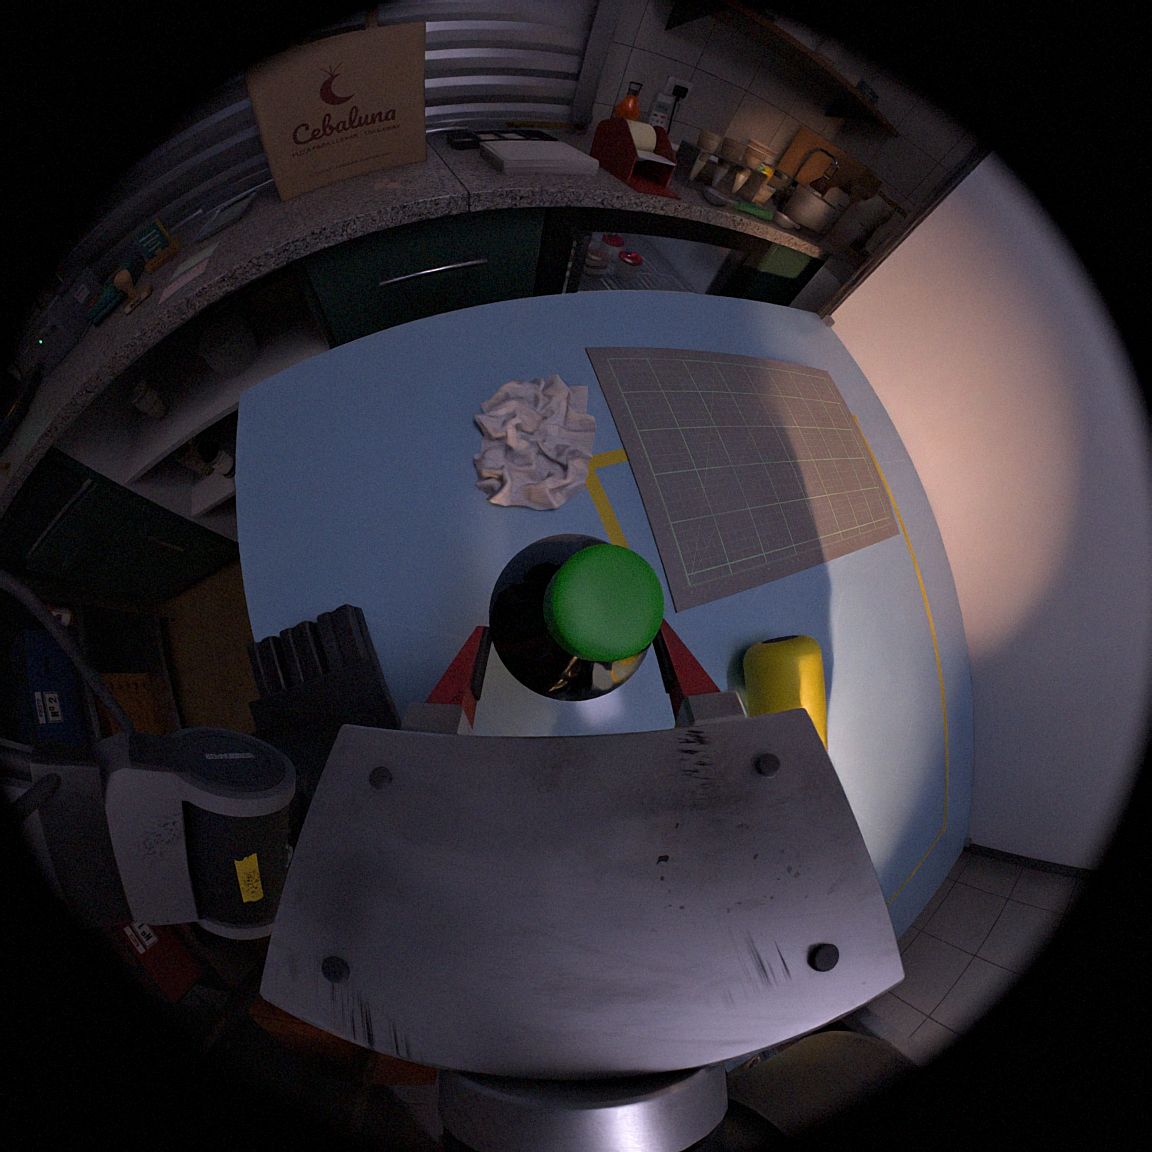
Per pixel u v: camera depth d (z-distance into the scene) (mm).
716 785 67
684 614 306
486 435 301
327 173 233
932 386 351
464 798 68
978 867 325
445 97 243
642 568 88
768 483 350
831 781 62
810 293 542
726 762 72
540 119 356
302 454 270
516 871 54
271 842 82
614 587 85
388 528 275
